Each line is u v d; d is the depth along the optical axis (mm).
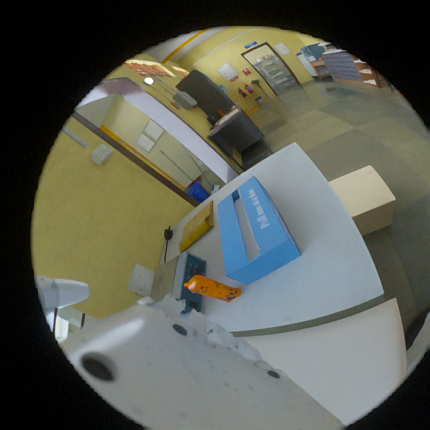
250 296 280
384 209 610
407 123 693
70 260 298
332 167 1208
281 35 1700
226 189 538
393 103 857
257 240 250
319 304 199
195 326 69
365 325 141
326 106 1765
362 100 1286
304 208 295
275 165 426
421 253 495
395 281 571
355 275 183
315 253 241
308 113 1967
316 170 319
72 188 342
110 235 479
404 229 625
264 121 2908
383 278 632
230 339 85
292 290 237
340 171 1134
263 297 263
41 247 188
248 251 279
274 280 266
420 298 412
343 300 179
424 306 371
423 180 559
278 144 1981
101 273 398
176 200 886
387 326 120
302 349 179
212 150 1655
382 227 737
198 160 3210
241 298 290
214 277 365
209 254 420
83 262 345
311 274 229
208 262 406
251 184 338
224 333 91
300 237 273
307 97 2401
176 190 908
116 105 1625
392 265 619
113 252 471
